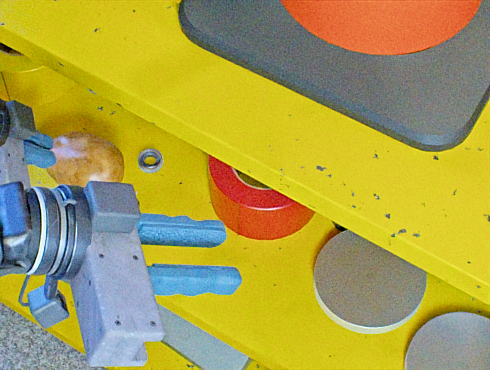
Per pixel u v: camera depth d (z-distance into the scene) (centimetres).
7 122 114.5
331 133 92.7
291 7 94.9
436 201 89.4
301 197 91.8
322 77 92.9
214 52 96.1
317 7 92.1
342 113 93.0
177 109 94.0
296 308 128.4
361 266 129.0
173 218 87.2
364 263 129.2
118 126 140.9
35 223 79.1
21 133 116.1
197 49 97.0
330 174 90.7
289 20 95.5
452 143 90.6
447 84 92.4
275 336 126.8
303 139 92.4
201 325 129.4
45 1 99.9
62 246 79.9
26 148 120.9
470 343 124.2
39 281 172.3
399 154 91.6
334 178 90.5
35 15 99.1
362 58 93.5
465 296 128.9
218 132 92.8
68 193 81.6
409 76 92.7
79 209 80.4
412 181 90.3
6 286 172.0
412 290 127.5
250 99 94.4
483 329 125.0
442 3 90.3
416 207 89.1
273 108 93.9
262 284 130.0
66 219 80.2
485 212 88.9
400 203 89.3
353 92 92.1
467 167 90.9
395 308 126.4
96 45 97.4
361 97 91.9
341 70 93.1
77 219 80.0
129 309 78.0
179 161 138.3
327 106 93.4
